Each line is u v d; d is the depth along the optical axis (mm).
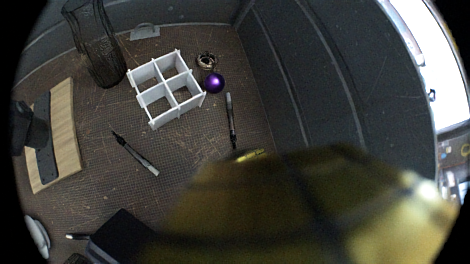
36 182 108
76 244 136
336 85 195
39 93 143
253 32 333
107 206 202
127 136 247
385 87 129
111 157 226
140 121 262
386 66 120
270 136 364
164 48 306
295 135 297
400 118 118
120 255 108
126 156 240
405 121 113
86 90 219
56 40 135
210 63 323
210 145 307
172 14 292
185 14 309
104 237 113
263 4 272
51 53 149
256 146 345
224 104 336
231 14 355
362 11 117
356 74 162
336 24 160
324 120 229
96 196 196
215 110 326
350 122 188
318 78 221
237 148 328
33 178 104
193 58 330
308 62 229
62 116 175
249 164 50
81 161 192
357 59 153
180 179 272
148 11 251
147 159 255
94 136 217
